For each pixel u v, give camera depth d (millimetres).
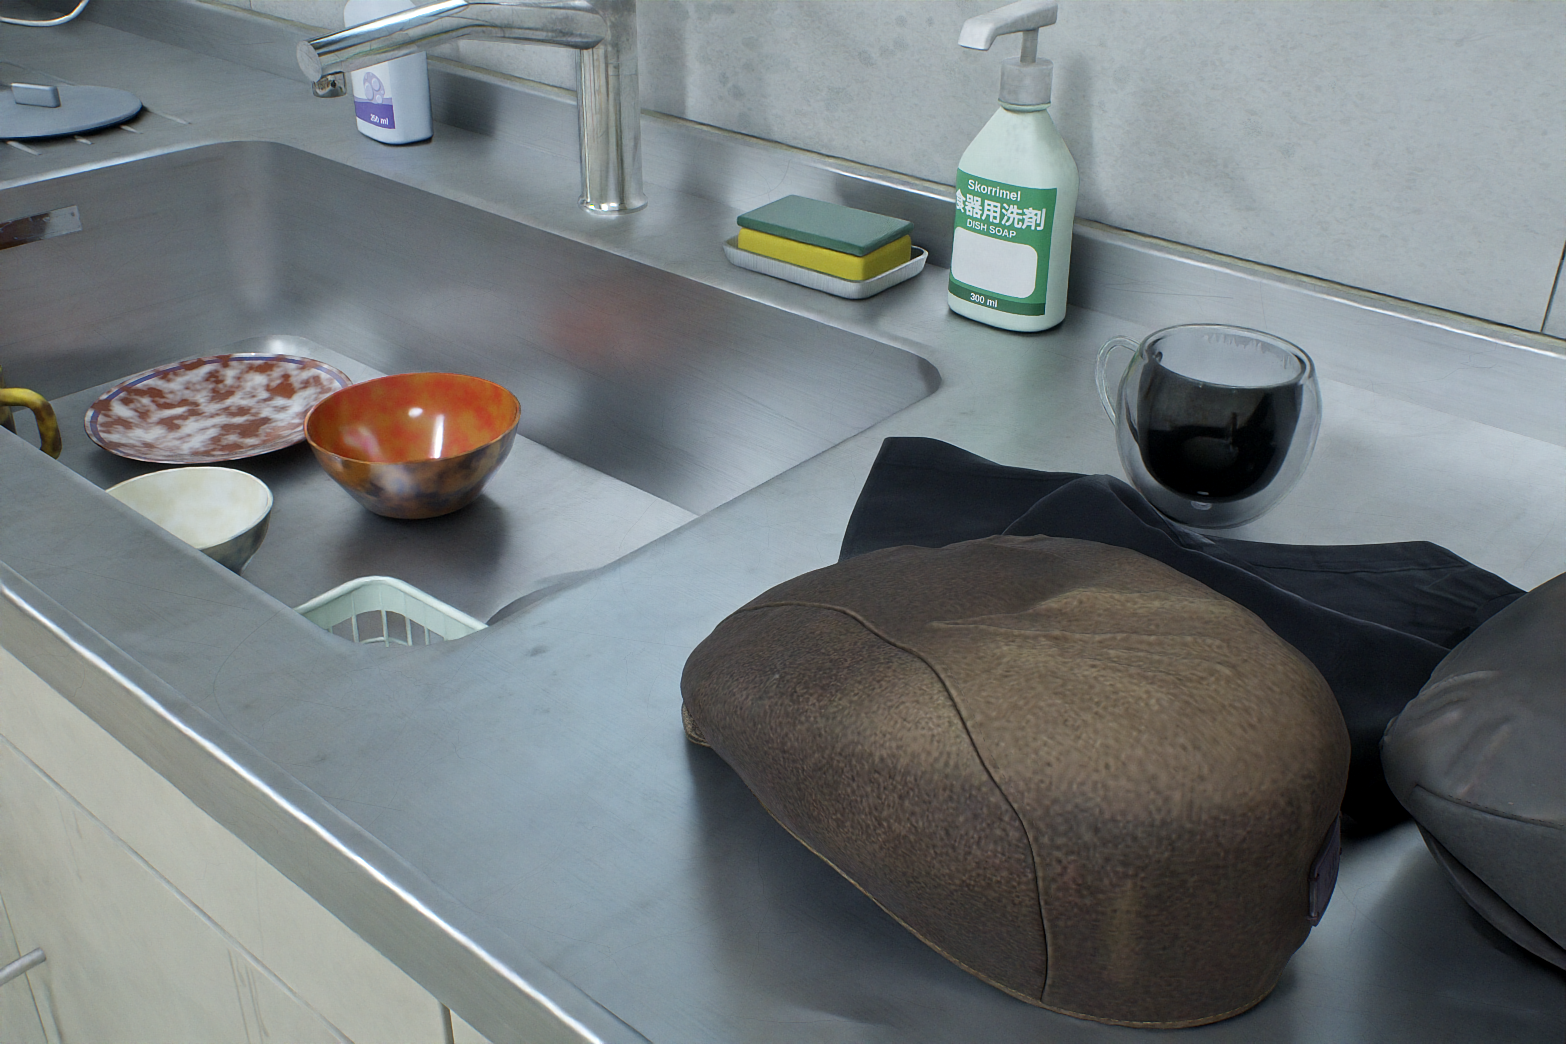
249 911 669
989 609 508
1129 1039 461
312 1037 674
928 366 922
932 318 971
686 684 541
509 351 1205
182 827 686
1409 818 552
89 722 719
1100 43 939
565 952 489
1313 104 866
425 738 585
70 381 1280
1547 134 791
